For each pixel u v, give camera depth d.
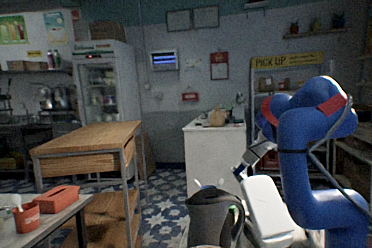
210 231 0.691
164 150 3.799
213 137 2.245
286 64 3.185
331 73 2.808
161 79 3.611
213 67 3.398
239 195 2.291
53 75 3.966
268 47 3.234
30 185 3.512
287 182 0.538
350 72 3.099
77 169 1.461
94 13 3.648
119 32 3.192
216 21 3.305
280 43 3.197
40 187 1.432
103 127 2.071
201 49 3.414
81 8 3.676
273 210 0.791
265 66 3.240
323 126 0.526
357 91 3.120
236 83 3.395
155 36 3.518
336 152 2.953
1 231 1.021
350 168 2.733
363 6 2.964
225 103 3.474
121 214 1.580
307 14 3.085
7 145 4.305
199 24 3.357
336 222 0.521
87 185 1.457
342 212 0.521
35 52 3.956
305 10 3.083
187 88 3.552
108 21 3.053
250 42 3.268
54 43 3.862
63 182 3.529
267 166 3.193
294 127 0.521
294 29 3.021
